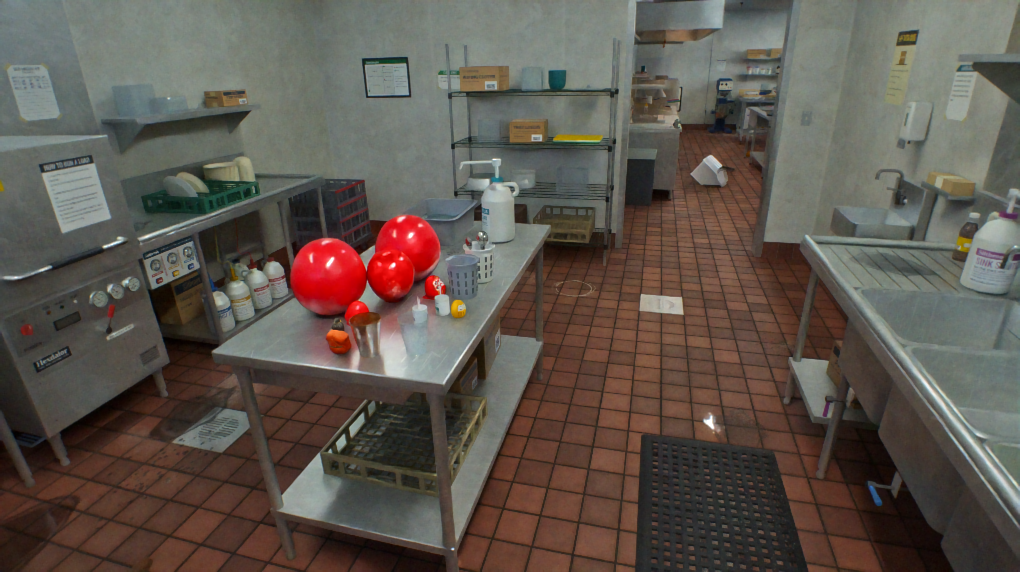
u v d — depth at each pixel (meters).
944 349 1.534
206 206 3.206
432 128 5.136
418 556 1.944
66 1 2.894
